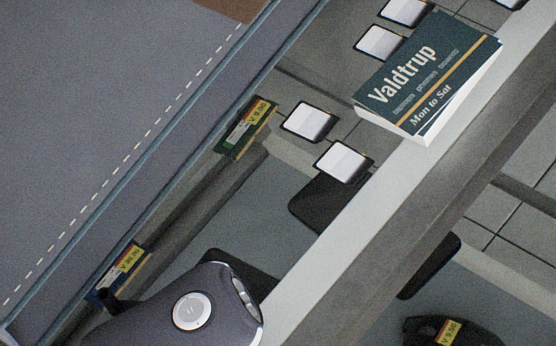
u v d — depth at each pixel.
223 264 0.785
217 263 0.786
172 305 0.768
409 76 0.836
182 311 0.760
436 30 0.852
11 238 0.823
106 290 0.799
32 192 0.840
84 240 0.846
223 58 0.859
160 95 0.856
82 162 0.842
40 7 0.937
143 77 0.869
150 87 0.862
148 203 0.848
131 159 0.832
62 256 0.805
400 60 0.846
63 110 0.873
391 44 0.868
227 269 0.782
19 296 0.795
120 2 0.916
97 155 0.842
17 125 0.877
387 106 0.828
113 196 0.821
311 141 0.841
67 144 0.854
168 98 0.852
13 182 0.849
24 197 0.839
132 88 0.866
